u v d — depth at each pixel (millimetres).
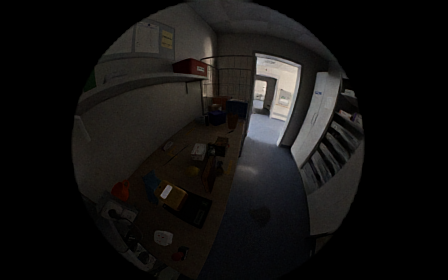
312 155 933
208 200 321
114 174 263
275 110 3430
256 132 2540
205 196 353
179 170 468
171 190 207
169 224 226
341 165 367
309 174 901
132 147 403
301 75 787
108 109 187
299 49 443
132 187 322
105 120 186
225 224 766
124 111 295
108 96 141
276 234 537
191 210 280
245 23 385
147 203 278
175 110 754
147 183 357
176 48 414
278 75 2319
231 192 1131
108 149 229
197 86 978
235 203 993
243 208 925
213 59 1095
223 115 917
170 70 505
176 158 545
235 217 834
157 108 546
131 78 153
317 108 756
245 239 581
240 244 535
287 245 346
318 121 769
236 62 1160
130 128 367
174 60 475
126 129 339
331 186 354
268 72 2477
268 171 1386
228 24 465
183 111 877
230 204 985
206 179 273
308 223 448
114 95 187
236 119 795
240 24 430
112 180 241
